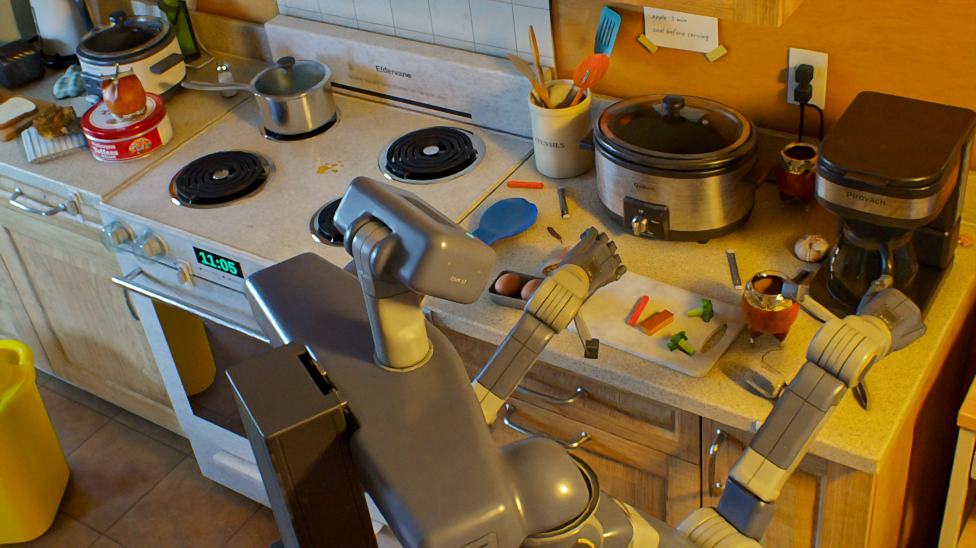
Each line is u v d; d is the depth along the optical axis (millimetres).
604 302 2007
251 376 1305
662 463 2003
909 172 1690
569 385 2027
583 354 1921
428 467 1199
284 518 1356
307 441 1256
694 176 2017
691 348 1870
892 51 1996
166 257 2444
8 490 2837
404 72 2586
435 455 1211
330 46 2674
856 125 1806
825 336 1406
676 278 2051
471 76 2479
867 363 1393
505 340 1744
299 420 1239
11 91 2967
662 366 1876
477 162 2432
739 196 2070
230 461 2801
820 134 2128
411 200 1288
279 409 1256
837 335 1403
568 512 1206
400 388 1299
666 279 2052
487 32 2472
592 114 2422
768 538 1960
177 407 2832
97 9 3199
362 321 1402
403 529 1159
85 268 2820
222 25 2935
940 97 1994
